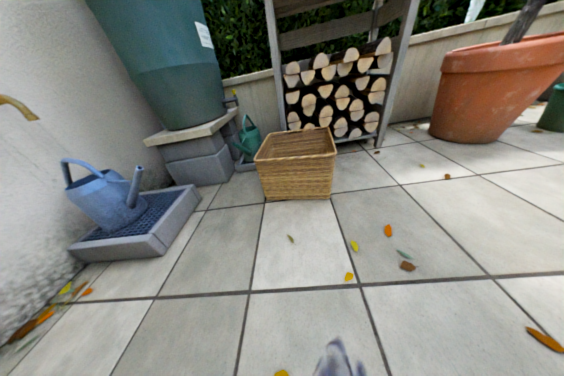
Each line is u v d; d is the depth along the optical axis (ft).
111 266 2.145
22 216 1.761
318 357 1.135
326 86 2.827
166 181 3.743
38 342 1.550
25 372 1.376
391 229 1.809
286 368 1.120
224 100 3.192
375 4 2.988
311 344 1.194
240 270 1.770
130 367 1.276
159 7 2.012
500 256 1.425
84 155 2.325
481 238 1.576
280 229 2.127
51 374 1.333
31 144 1.864
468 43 3.408
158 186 3.516
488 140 2.781
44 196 1.926
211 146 2.992
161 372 1.220
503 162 2.377
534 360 0.963
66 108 2.180
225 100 3.191
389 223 1.899
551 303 1.137
